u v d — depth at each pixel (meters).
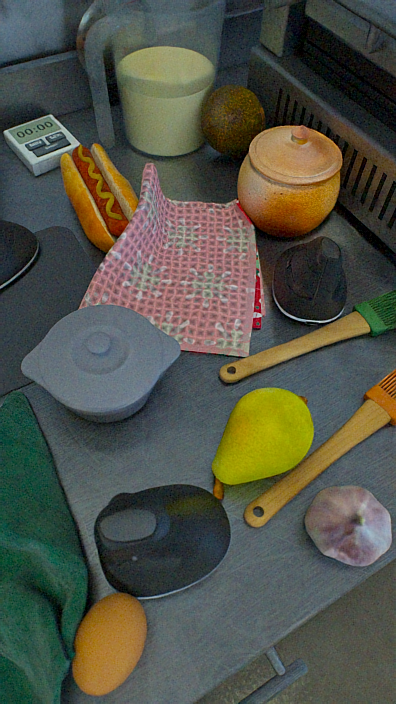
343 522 0.341
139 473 0.398
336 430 0.423
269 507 0.377
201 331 0.468
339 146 0.517
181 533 0.323
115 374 0.384
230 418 0.379
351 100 0.515
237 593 0.352
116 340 0.402
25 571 0.339
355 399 0.439
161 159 0.619
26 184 0.587
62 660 0.279
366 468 0.405
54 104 0.649
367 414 0.421
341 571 0.361
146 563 0.330
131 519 0.299
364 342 0.474
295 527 0.378
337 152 0.498
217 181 0.599
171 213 0.547
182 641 0.335
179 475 0.398
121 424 0.421
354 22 0.466
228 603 0.348
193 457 0.406
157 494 0.335
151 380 0.386
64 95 0.647
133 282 0.486
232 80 0.724
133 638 0.303
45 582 0.339
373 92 0.489
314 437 0.419
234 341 0.465
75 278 0.505
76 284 0.501
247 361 0.448
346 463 0.407
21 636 0.305
